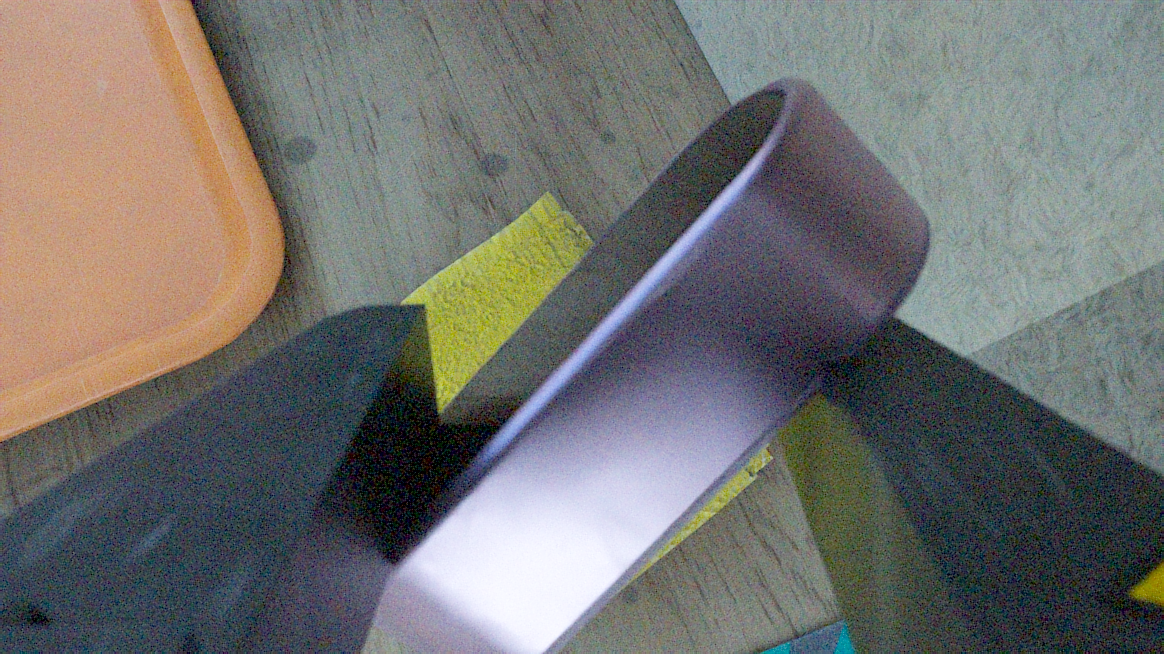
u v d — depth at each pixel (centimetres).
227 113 29.3
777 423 10.0
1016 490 7.4
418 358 11.4
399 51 33.9
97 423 27.4
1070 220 19.7
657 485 10.1
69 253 29.1
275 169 31.4
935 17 21.6
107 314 28.5
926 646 6.7
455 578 10.1
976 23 20.3
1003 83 20.2
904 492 7.4
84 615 6.1
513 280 27.5
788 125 9.3
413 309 11.6
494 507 9.9
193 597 6.3
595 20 35.5
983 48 20.4
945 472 7.7
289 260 30.2
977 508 7.2
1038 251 21.1
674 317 9.4
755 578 27.8
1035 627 5.9
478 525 9.9
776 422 10.1
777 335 9.7
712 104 34.5
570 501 10.0
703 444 10.0
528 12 35.3
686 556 27.9
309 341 10.7
